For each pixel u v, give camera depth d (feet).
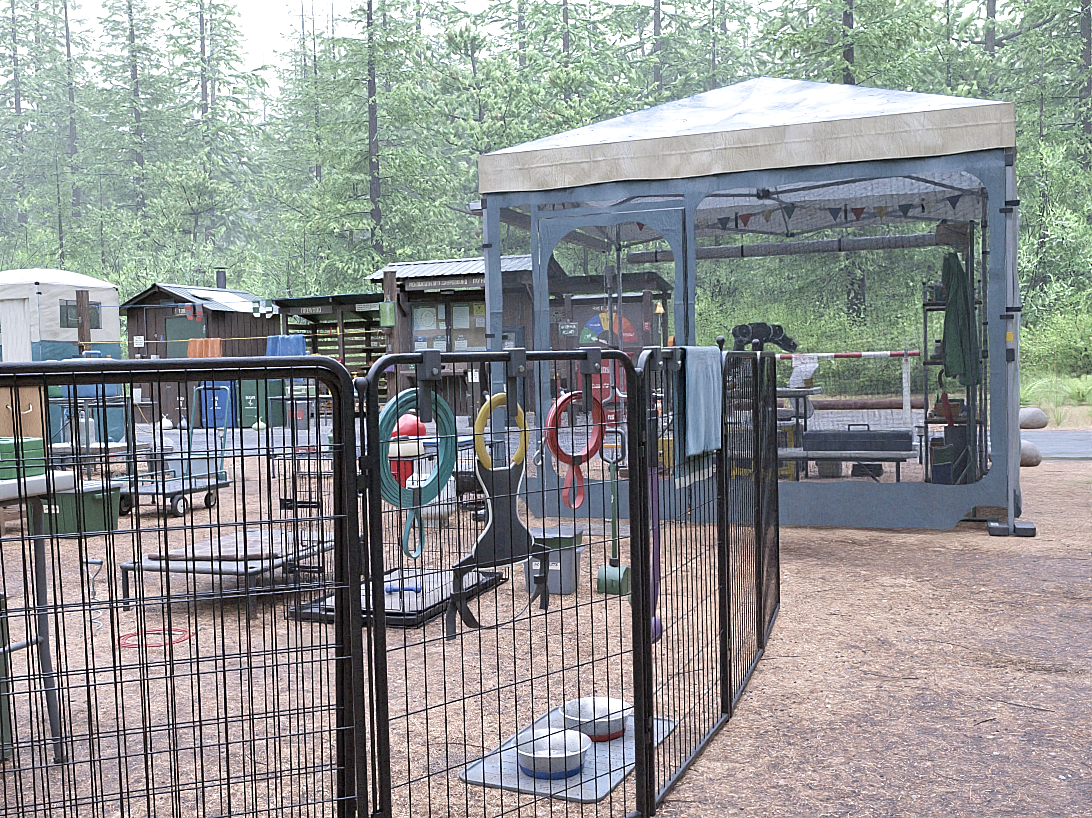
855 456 19.643
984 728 9.147
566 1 114.877
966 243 18.824
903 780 8.084
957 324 20.579
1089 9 86.656
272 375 5.797
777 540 13.653
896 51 77.495
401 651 12.120
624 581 14.802
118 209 121.247
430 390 6.239
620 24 112.535
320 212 92.626
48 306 36.645
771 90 23.669
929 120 18.919
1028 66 90.293
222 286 75.943
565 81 100.845
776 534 13.653
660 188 20.651
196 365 5.612
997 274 18.660
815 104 21.868
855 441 19.618
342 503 6.086
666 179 20.613
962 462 23.555
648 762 7.502
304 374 5.848
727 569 9.530
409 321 57.491
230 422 60.287
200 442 49.368
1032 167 74.105
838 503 19.788
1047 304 71.955
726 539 9.520
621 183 20.923
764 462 12.177
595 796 7.910
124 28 116.511
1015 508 19.844
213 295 71.119
